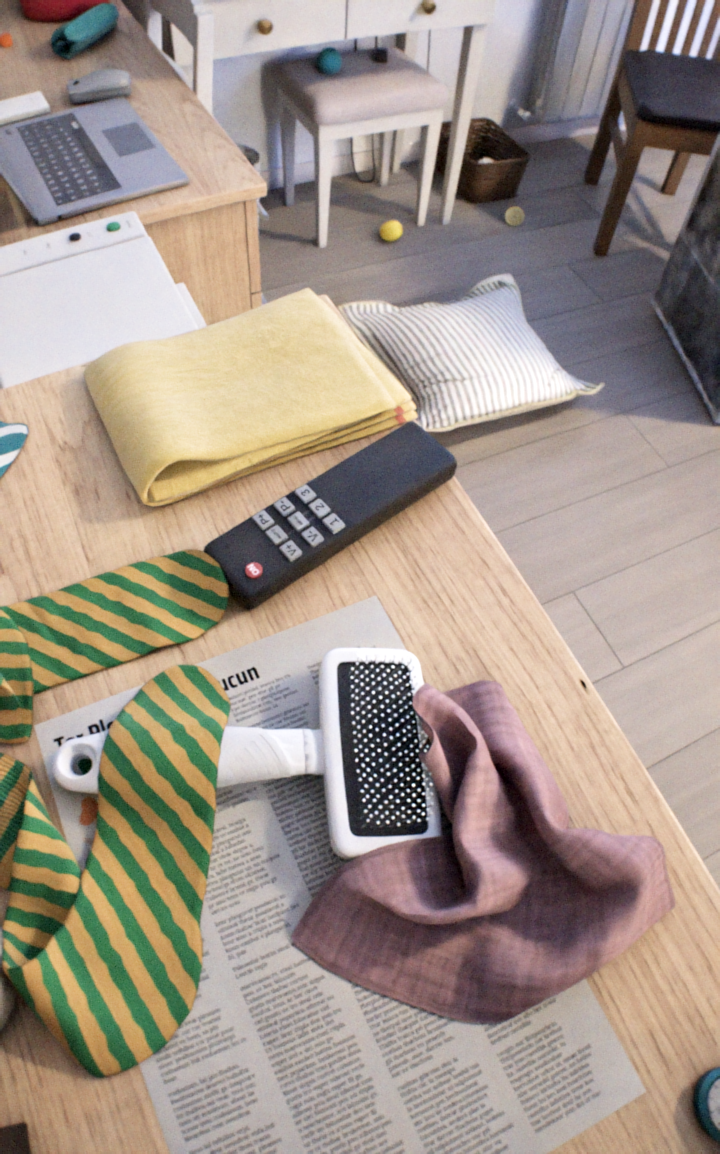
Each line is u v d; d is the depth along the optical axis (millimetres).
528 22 2164
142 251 873
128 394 500
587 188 2404
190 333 559
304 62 1886
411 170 2407
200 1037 327
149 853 369
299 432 497
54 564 459
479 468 1716
